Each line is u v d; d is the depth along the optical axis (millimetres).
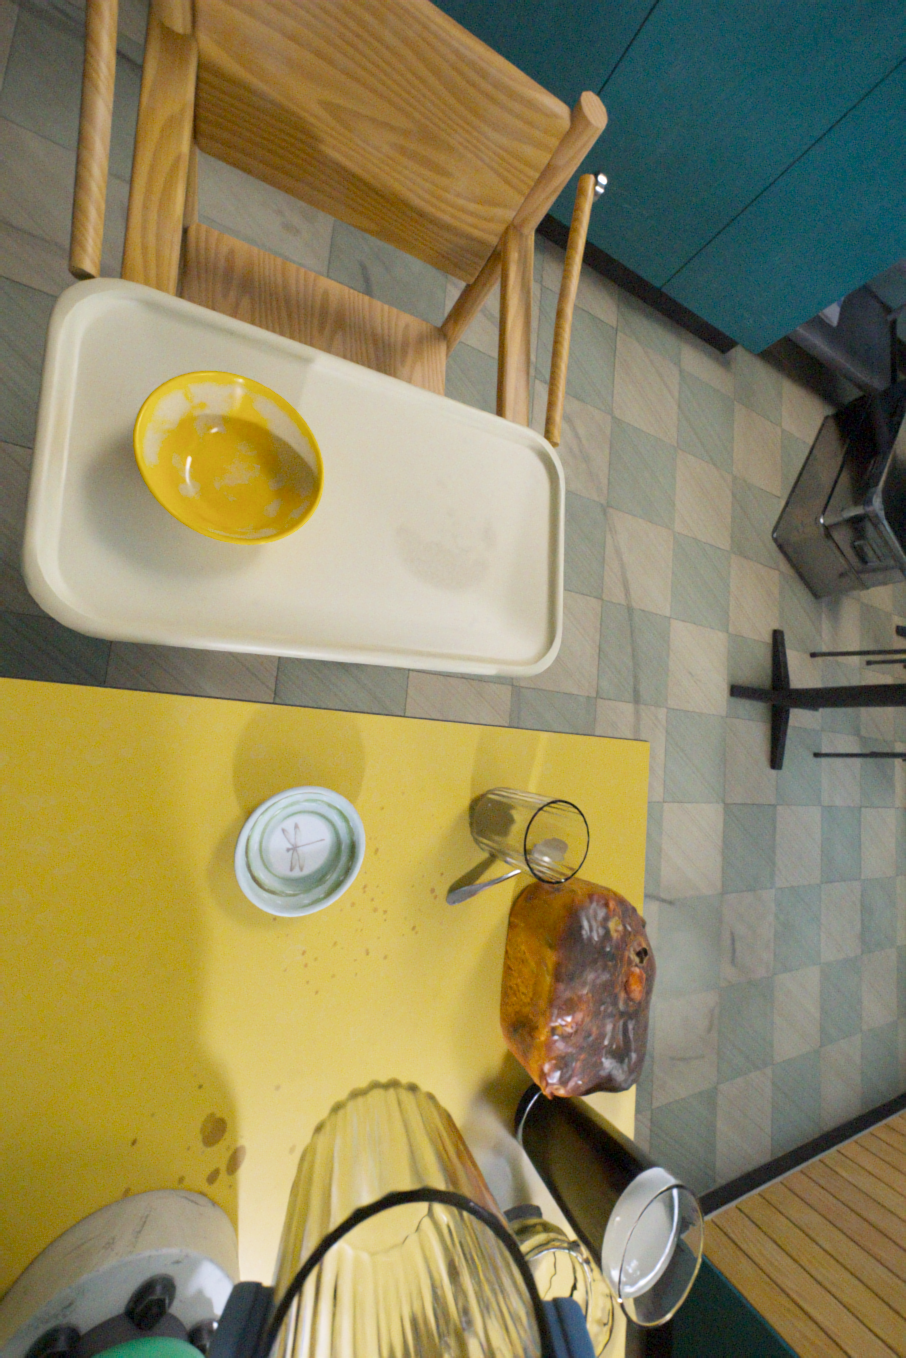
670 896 1626
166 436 351
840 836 2108
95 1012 337
